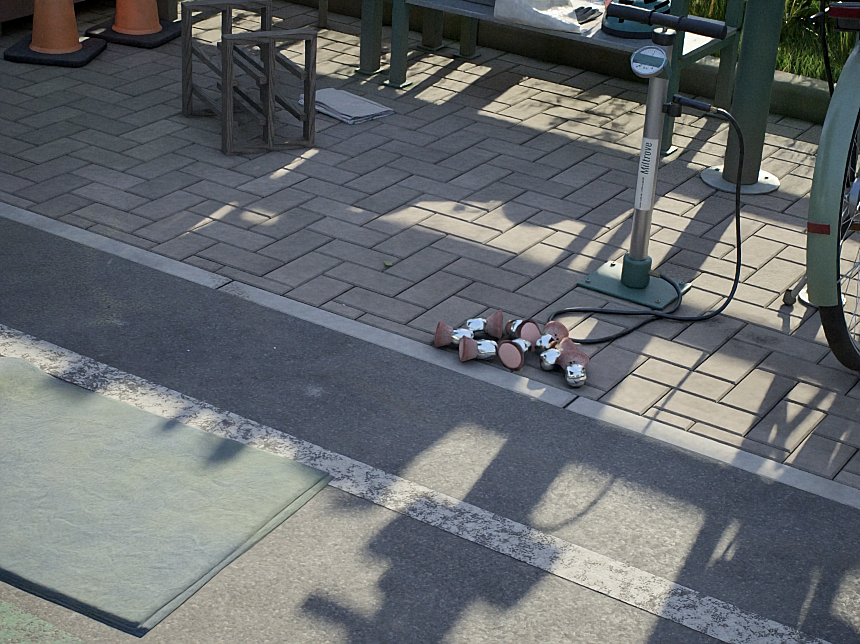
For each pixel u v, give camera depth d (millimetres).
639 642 2577
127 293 3640
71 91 4908
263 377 3314
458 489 2964
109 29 5446
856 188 3409
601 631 2598
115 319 3518
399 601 2641
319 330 3524
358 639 2544
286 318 3569
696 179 4512
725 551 2827
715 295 3810
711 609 2667
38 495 2864
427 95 5061
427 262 3889
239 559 2724
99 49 5252
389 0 5746
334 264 3851
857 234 4207
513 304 3701
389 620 2593
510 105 5024
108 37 5378
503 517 2885
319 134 4676
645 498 2971
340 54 5415
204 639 2523
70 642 2496
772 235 4168
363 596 2648
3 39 5355
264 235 3993
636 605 2665
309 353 3423
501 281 3812
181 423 3123
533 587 2697
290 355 3410
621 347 3537
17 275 3694
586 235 4098
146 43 5340
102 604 2583
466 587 2687
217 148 4526
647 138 3653
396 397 3268
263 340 3466
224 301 3630
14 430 3062
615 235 4112
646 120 3643
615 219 4209
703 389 3376
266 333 3497
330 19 5797
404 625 2584
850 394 3390
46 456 2984
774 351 3563
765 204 4365
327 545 2776
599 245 4044
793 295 3763
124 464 2974
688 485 3021
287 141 4549
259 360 3381
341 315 3608
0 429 3062
